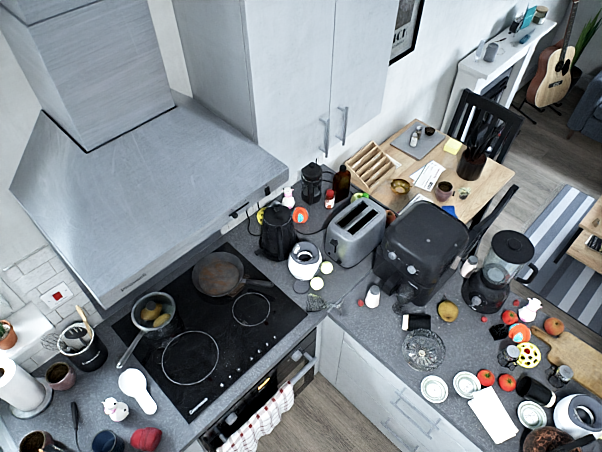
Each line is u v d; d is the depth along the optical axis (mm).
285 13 1156
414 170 2598
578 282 2987
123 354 1720
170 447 1515
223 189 1195
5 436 1531
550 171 3659
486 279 1729
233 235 2085
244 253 2021
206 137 1204
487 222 2156
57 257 1471
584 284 2977
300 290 1899
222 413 1607
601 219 2787
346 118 1585
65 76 937
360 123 1771
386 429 2183
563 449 1388
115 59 995
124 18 959
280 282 1926
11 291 1577
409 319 1749
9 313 1624
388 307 1853
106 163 1084
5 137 1152
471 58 2960
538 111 4008
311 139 1577
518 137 3925
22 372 1484
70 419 1570
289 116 1411
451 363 1705
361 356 1899
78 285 1608
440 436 1774
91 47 942
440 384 1643
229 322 1800
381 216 1915
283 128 1423
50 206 1130
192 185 1162
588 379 1653
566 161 3735
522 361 1653
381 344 1751
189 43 1332
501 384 1622
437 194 2407
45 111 1168
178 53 1386
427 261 1640
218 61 1271
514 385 1612
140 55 1033
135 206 1092
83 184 1068
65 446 1515
